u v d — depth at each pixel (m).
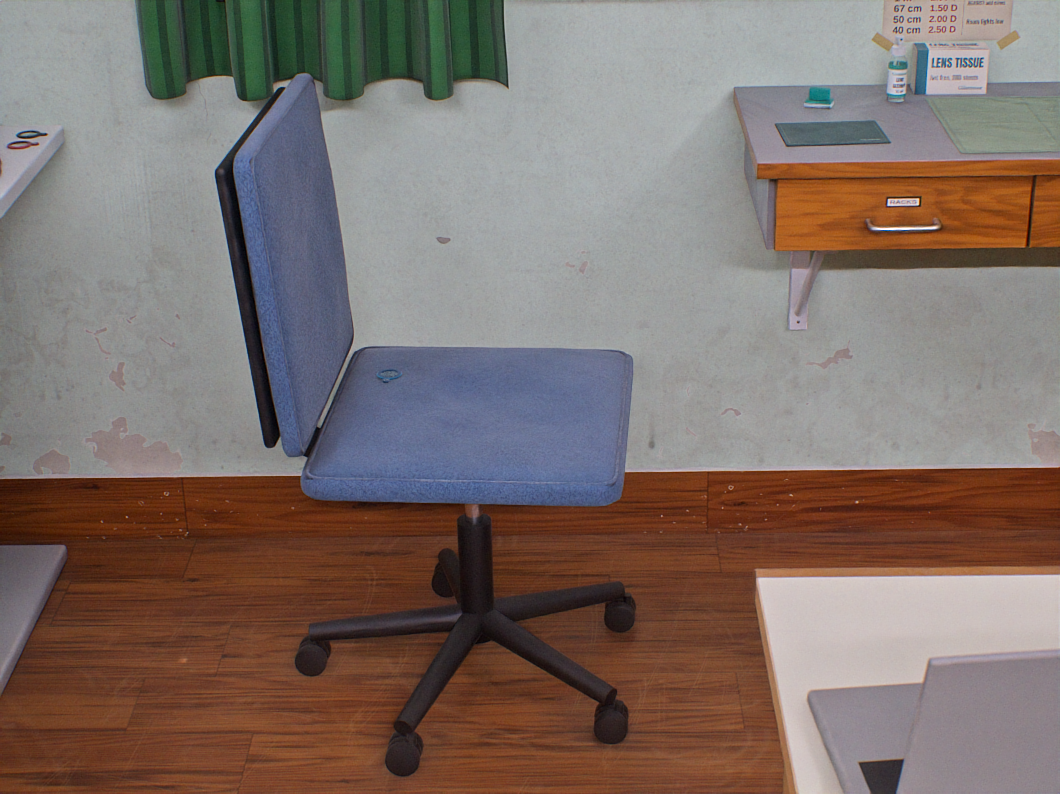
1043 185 2.634
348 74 2.821
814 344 3.156
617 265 3.102
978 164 2.606
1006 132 2.711
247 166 2.365
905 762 1.195
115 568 3.223
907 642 1.568
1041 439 3.223
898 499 3.259
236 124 3.012
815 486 3.251
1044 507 3.261
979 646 1.561
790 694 1.502
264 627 3.038
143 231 3.090
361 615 3.065
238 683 2.890
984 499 3.256
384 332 3.159
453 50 2.903
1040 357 3.159
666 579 3.151
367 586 3.150
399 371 2.800
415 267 3.109
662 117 2.996
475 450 2.566
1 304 3.149
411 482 2.510
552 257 3.098
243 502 3.281
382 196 3.059
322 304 2.651
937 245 2.673
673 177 3.038
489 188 3.050
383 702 2.834
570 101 2.988
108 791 2.645
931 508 3.265
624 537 3.287
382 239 3.090
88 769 2.694
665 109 2.991
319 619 3.057
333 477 2.526
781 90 2.944
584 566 3.197
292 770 2.682
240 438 3.246
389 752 2.646
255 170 2.378
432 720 2.789
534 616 2.897
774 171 2.614
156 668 2.933
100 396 3.217
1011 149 2.636
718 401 3.203
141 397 3.216
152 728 2.784
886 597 1.635
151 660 2.954
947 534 3.273
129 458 3.266
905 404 3.199
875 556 3.208
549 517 3.284
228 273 3.119
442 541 3.287
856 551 3.225
